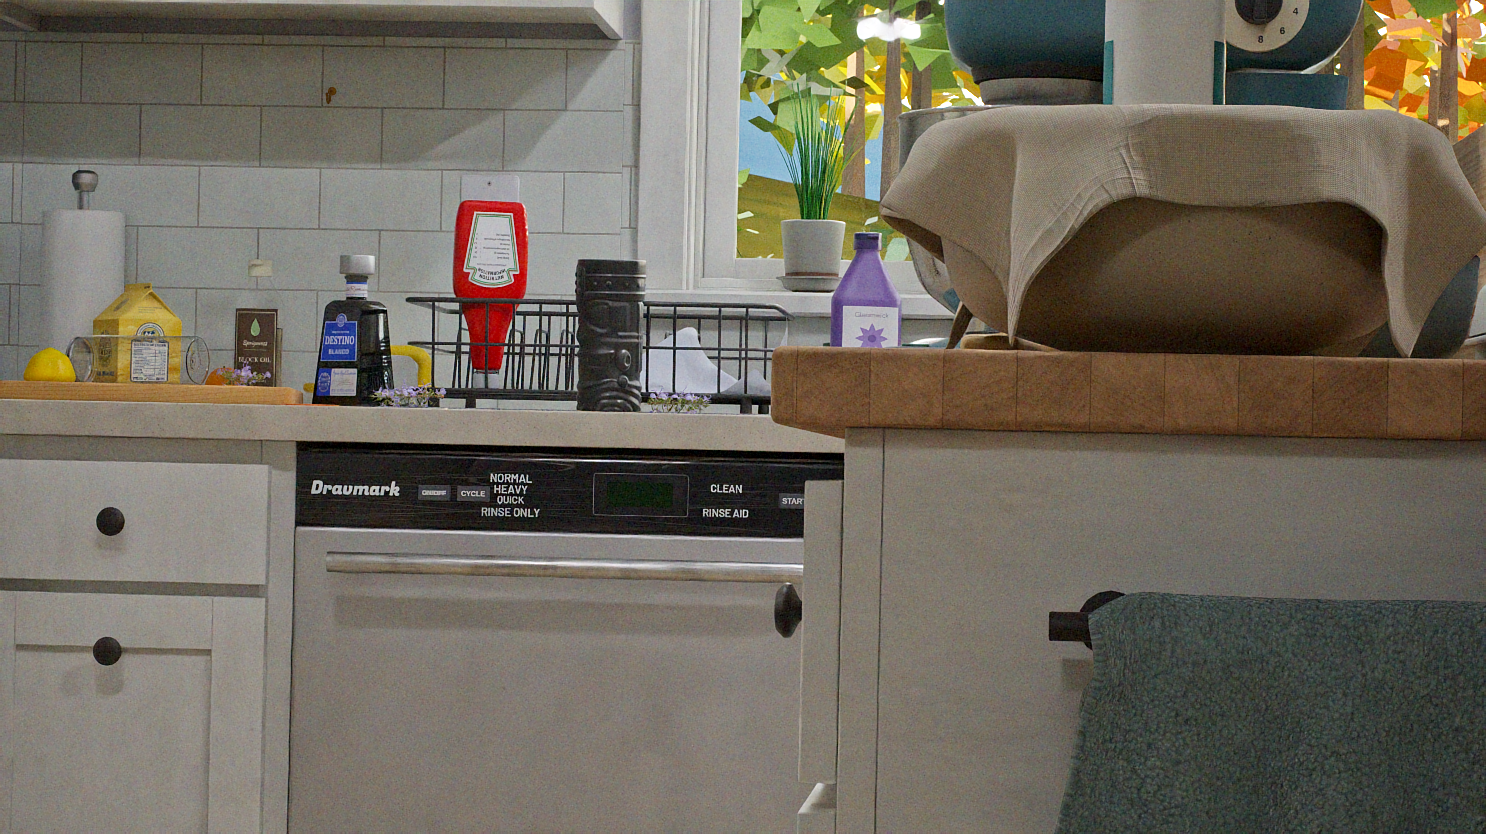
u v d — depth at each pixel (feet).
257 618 13.053
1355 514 5.842
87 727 13.119
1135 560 5.867
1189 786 5.630
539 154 15.036
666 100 14.969
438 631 12.999
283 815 13.103
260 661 13.050
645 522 12.941
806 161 14.890
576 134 15.026
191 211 15.140
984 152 6.058
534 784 12.965
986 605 5.884
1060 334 6.164
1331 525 5.845
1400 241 6.059
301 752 13.029
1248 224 5.927
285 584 13.116
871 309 14.301
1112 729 5.650
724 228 15.273
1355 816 5.589
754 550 12.920
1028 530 5.880
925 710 5.888
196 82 15.147
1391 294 6.022
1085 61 8.755
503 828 12.971
